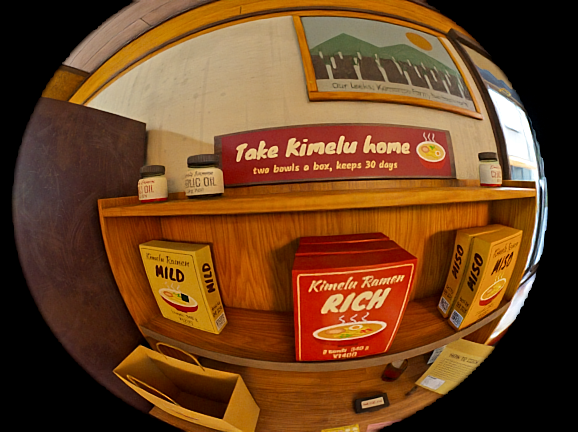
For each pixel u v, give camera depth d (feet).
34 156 0.354
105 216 0.891
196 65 1.386
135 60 1.480
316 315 0.748
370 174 1.148
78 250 0.733
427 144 1.046
